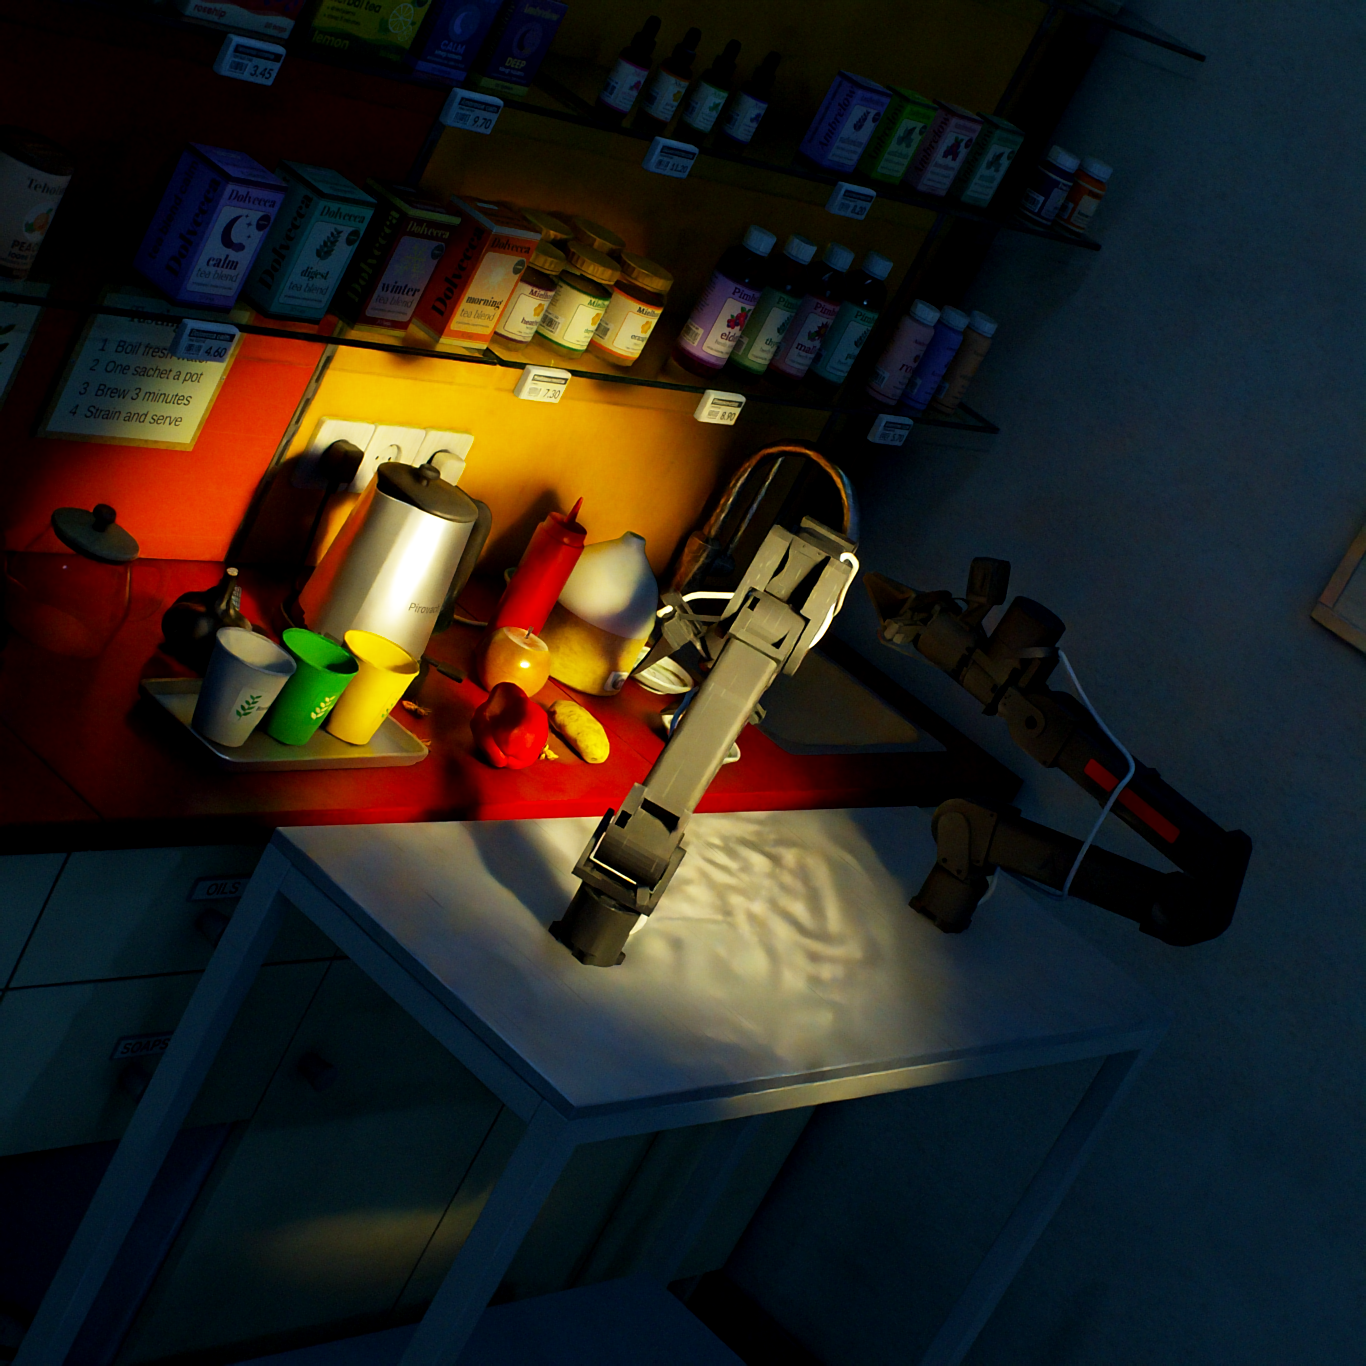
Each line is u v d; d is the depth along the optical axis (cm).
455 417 358.8
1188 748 399.7
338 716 315.0
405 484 328.8
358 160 322.7
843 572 306.6
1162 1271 401.3
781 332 361.6
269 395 333.6
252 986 312.5
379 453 352.3
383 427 348.9
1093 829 332.0
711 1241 427.9
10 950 281.3
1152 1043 355.1
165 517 332.7
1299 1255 390.9
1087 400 407.7
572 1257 399.7
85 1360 338.6
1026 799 412.5
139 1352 336.8
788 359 368.1
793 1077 294.1
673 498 400.6
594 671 360.1
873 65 378.1
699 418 353.3
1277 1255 392.6
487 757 328.1
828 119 347.9
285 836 286.6
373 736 321.0
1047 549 410.9
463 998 275.0
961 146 366.4
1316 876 390.0
